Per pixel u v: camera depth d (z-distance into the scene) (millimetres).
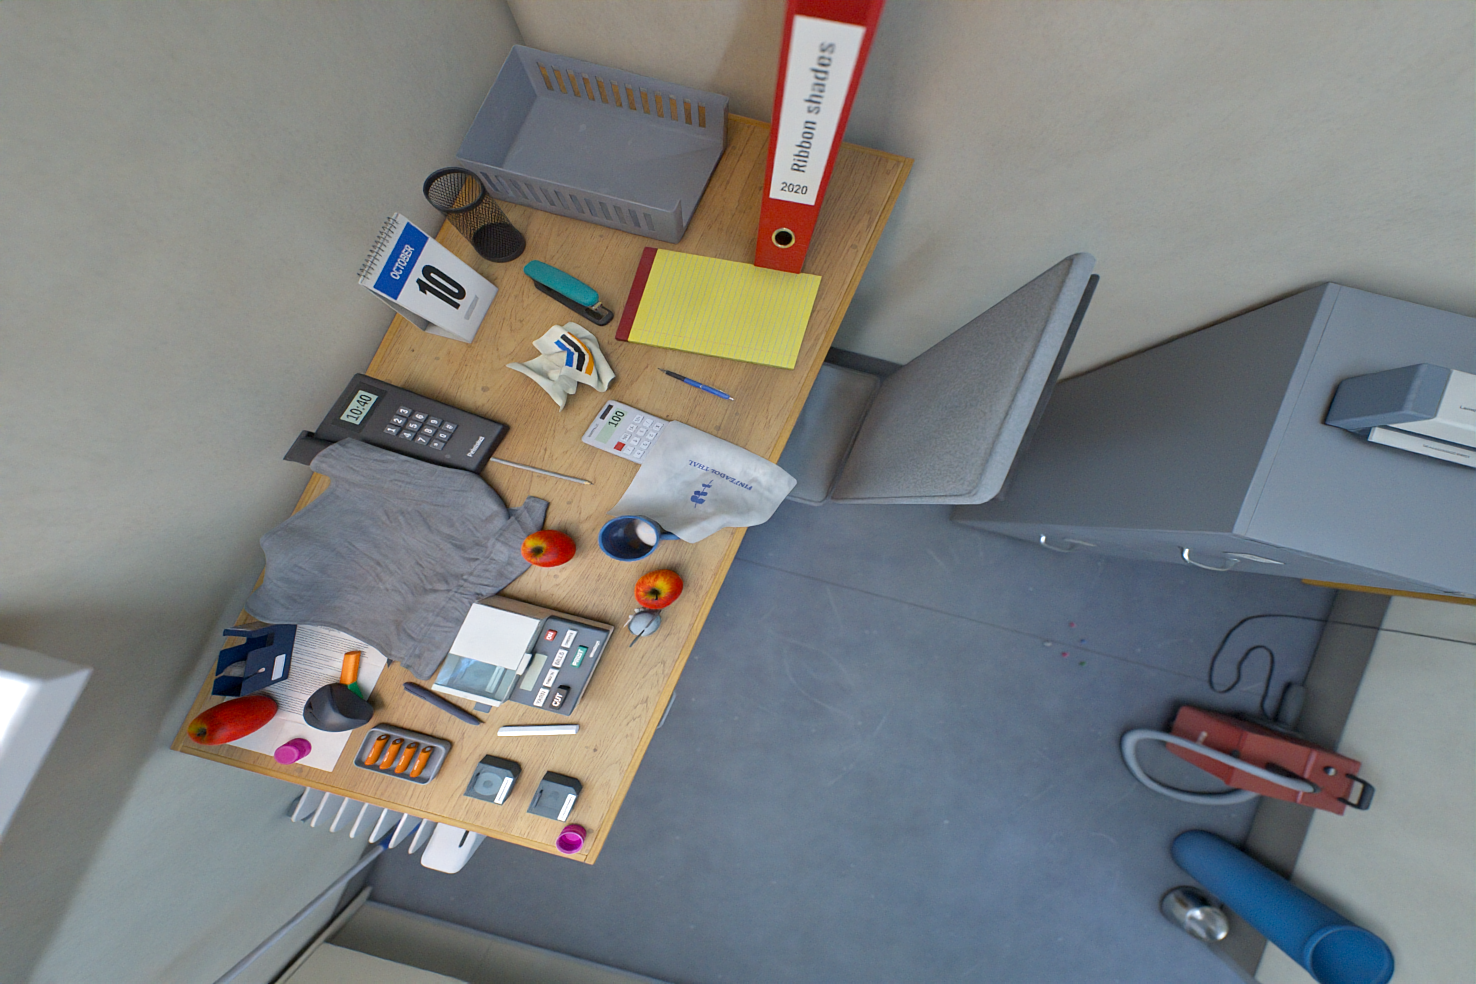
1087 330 836
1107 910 1204
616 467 532
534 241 550
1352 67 378
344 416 465
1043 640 1248
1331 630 1235
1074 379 1003
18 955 456
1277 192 497
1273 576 1261
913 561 1261
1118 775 1226
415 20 428
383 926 1149
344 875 860
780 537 1265
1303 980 1031
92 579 381
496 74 534
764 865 1209
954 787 1223
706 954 1194
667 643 520
